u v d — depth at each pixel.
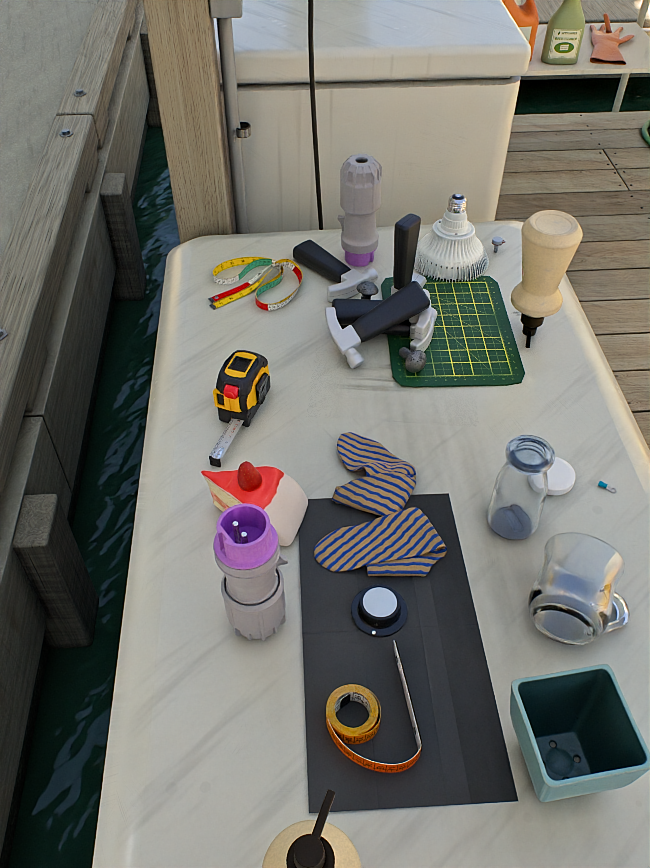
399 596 0.795
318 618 0.782
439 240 1.152
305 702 0.722
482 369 1.031
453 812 0.657
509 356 1.049
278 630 0.775
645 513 0.869
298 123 1.290
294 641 0.767
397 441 0.947
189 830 0.651
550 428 0.959
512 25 1.282
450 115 1.298
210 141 1.204
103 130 2.778
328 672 0.742
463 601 0.795
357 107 1.277
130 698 0.737
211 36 1.097
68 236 2.226
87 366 2.290
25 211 2.185
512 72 1.254
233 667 0.749
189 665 0.752
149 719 0.716
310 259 1.178
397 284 1.091
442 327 1.090
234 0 1.063
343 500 0.868
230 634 0.773
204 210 1.290
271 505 0.815
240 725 0.710
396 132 1.313
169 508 0.883
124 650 0.787
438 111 1.292
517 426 0.962
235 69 1.169
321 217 1.359
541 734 0.695
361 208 1.116
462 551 0.837
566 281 1.196
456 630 0.773
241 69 1.220
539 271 0.977
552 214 0.974
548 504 0.879
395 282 1.091
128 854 0.641
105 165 2.670
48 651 1.914
